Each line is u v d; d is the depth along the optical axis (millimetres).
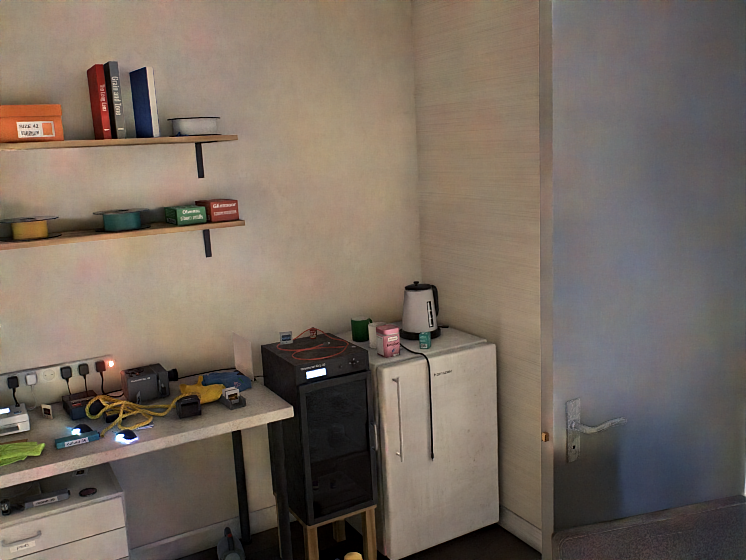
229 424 2429
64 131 2592
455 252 3190
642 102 1636
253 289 3041
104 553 2331
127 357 2818
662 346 1799
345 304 3274
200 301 2933
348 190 3199
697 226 1808
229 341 3020
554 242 1548
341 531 3091
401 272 3402
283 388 2675
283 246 3081
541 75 1506
